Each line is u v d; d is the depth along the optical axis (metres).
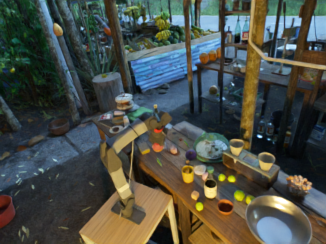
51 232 1.984
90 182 2.485
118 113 2.223
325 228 0.924
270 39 4.577
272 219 0.978
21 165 2.884
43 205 2.264
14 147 3.282
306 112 2.241
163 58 4.743
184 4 2.762
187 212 1.299
